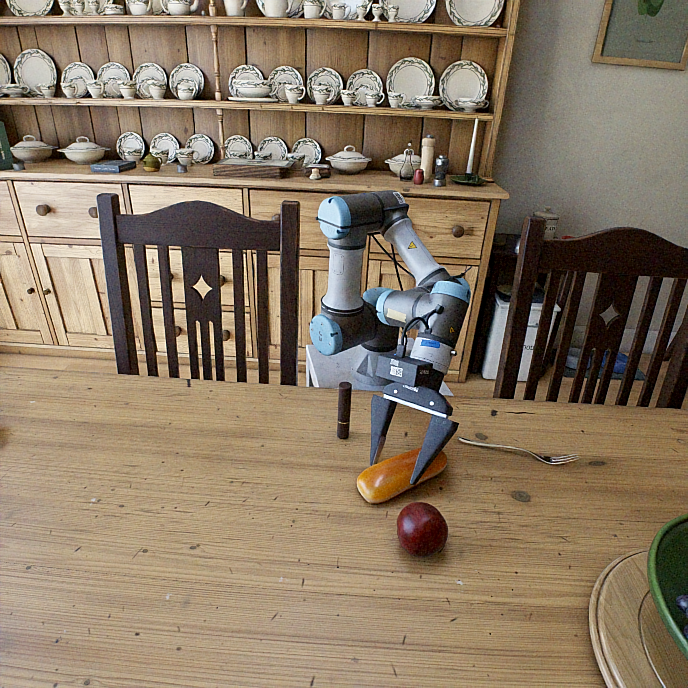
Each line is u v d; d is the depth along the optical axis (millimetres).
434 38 1984
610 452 786
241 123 2198
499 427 837
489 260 2238
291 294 946
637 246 871
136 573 553
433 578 565
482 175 2162
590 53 2007
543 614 527
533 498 688
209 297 968
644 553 575
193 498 662
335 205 791
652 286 901
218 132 2223
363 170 2258
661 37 1947
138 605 517
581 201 2327
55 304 2251
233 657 474
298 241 920
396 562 584
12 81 2145
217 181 1895
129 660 464
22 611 501
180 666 463
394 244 870
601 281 903
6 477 677
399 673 467
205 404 862
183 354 2353
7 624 487
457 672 469
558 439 813
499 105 1953
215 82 2115
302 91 2002
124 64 2093
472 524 641
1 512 620
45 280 2188
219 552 585
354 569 573
